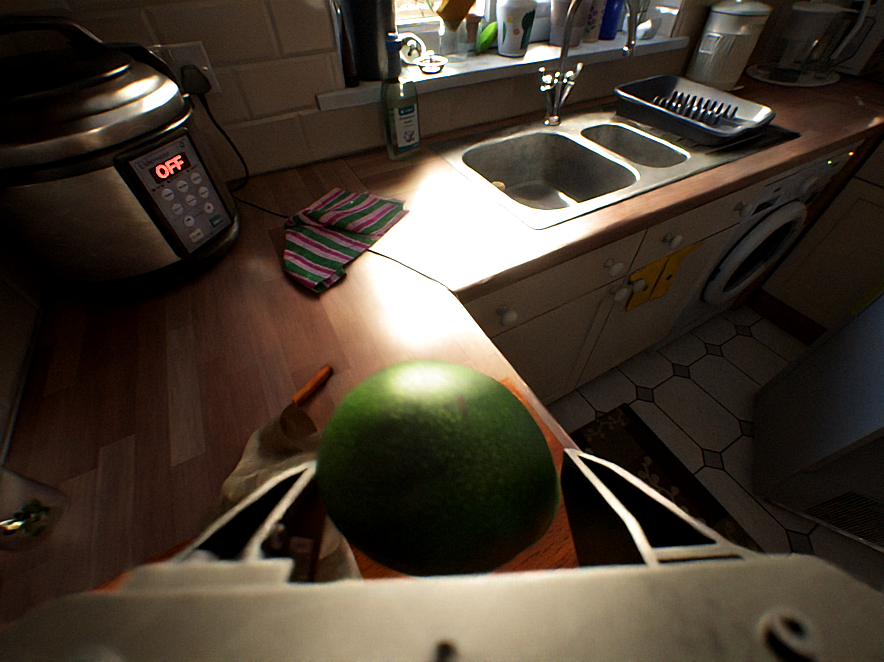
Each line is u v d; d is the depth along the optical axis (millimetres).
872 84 1368
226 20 663
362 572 332
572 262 745
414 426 85
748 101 1063
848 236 1350
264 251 663
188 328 537
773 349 1634
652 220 758
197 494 379
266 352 506
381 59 843
